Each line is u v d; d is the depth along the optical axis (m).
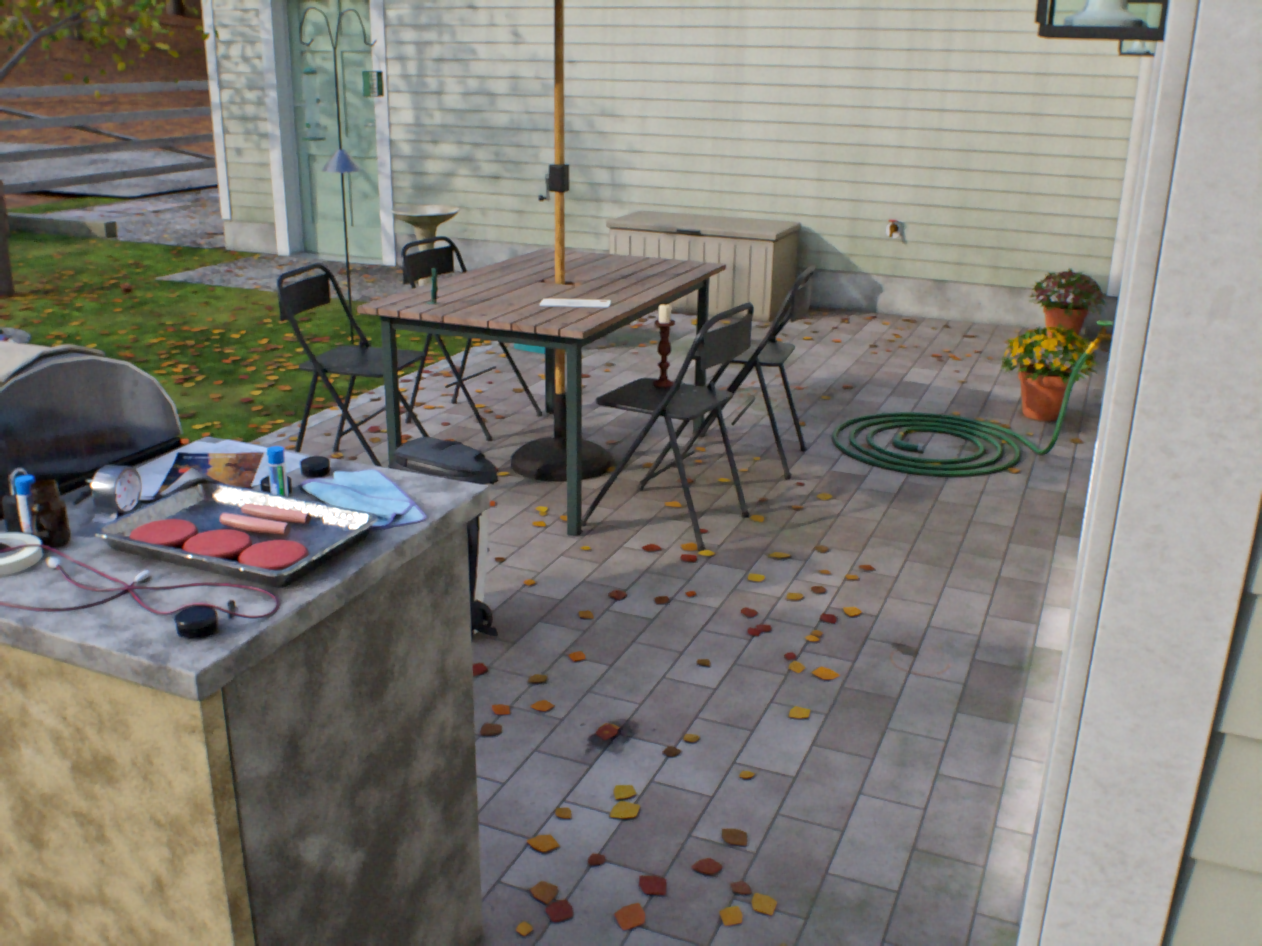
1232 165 0.727
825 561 3.836
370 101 8.702
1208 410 0.778
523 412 5.344
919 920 2.245
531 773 2.690
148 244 9.696
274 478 1.784
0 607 1.469
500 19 7.901
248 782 1.473
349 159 6.148
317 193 9.149
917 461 4.770
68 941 1.653
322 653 1.582
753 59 7.316
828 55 7.130
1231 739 0.857
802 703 2.998
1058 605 3.551
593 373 6.001
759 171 7.527
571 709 2.954
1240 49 0.705
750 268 7.133
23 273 8.431
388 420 4.161
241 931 1.503
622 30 7.594
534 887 2.312
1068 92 6.661
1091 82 6.600
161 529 1.664
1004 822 2.538
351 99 8.762
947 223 7.162
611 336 6.775
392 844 1.830
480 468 3.129
